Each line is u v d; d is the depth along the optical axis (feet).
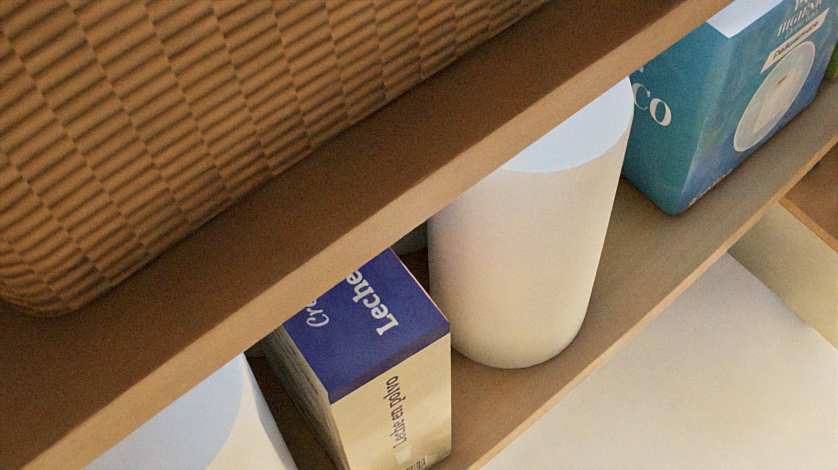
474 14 0.990
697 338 4.782
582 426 4.521
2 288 0.787
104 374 0.839
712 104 1.870
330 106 0.926
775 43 1.875
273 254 0.914
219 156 0.850
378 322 1.407
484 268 1.687
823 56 2.214
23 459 0.786
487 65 1.055
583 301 1.913
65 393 0.827
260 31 0.759
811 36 2.029
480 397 1.987
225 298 0.886
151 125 0.745
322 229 0.930
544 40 1.078
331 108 0.930
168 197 0.838
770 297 4.911
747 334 4.786
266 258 0.911
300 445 1.928
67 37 0.601
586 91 1.090
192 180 0.847
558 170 1.426
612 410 4.565
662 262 2.173
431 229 1.762
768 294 4.923
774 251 5.473
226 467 1.210
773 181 2.307
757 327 4.808
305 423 1.957
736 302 4.900
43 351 0.852
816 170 5.216
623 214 2.253
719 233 2.217
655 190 2.201
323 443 1.830
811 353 4.705
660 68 1.916
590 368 2.048
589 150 1.444
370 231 0.955
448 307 1.914
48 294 0.810
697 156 2.023
